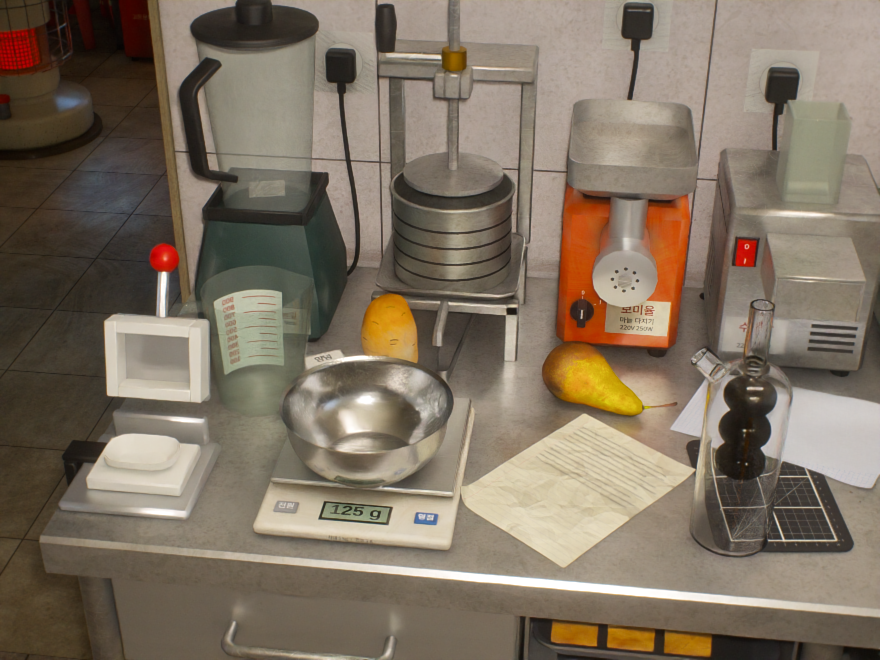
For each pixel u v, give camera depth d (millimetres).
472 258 1424
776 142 1509
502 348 1495
